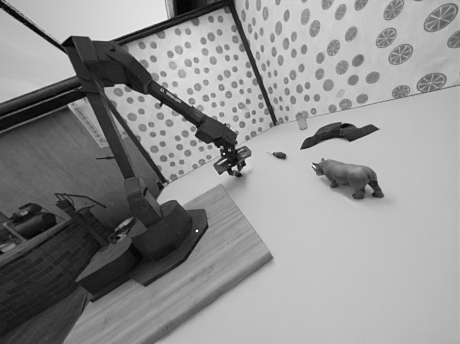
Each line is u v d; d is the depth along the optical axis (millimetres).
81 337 227
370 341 116
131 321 212
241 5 973
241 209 368
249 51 1122
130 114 1010
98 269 290
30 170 2553
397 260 151
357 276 155
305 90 879
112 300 267
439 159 235
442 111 347
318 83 785
